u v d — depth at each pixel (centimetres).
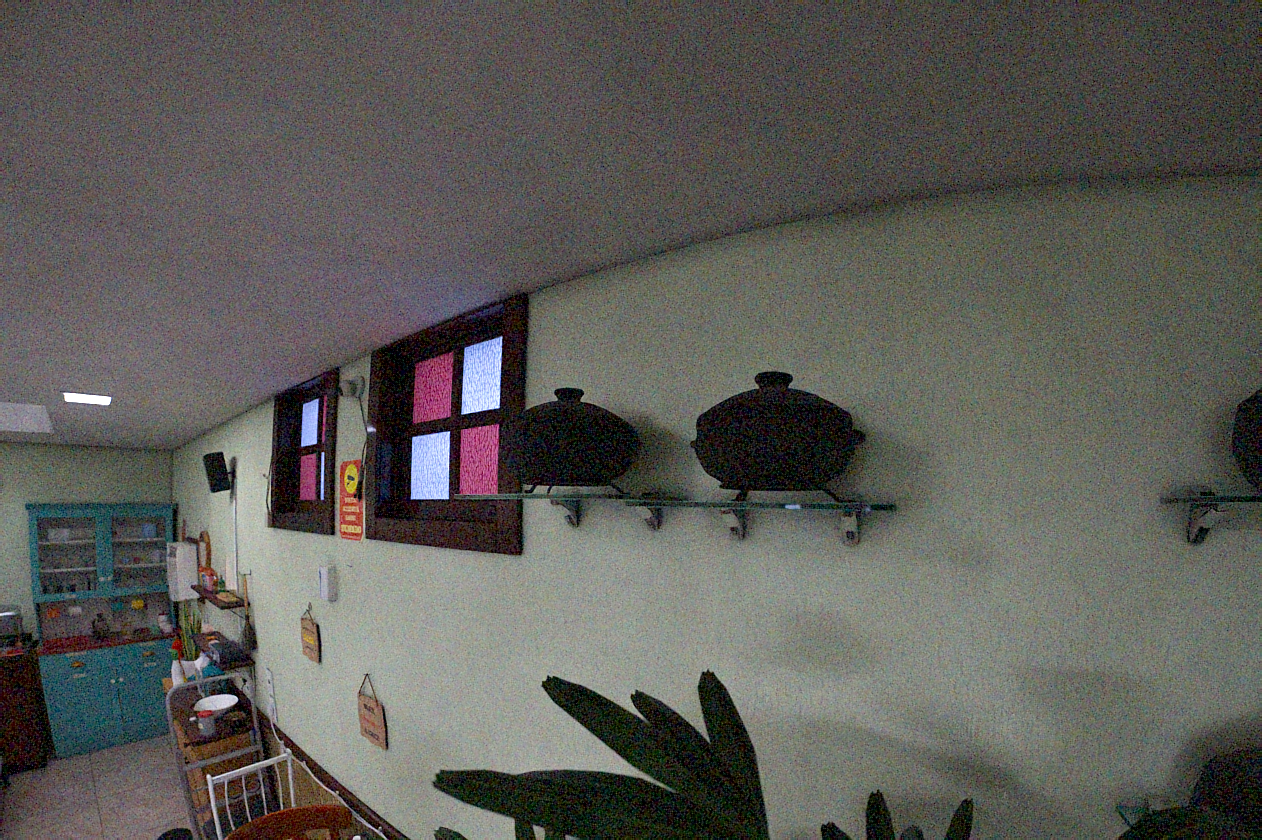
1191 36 21.5
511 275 90.0
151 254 64.1
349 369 143.6
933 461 59.9
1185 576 42.4
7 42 19.7
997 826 54.0
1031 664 53.0
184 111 36.9
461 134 49.8
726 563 76.7
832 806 67.1
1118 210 43.9
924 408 60.2
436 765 121.8
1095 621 48.7
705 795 30.8
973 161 48.1
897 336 61.7
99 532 270.1
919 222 58.7
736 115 47.0
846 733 66.4
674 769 32.8
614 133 51.0
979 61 33.3
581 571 92.5
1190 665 41.6
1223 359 38.6
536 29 35.4
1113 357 46.5
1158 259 41.9
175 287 77.8
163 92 33.3
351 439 142.1
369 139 48.6
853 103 42.7
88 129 34.1
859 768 65.2
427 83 41.0
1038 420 52.3
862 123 45.6
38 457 247.9
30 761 209.0
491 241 76.6
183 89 33.9
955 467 58.3
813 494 69.0
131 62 28.3
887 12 30.5
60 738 232.3
